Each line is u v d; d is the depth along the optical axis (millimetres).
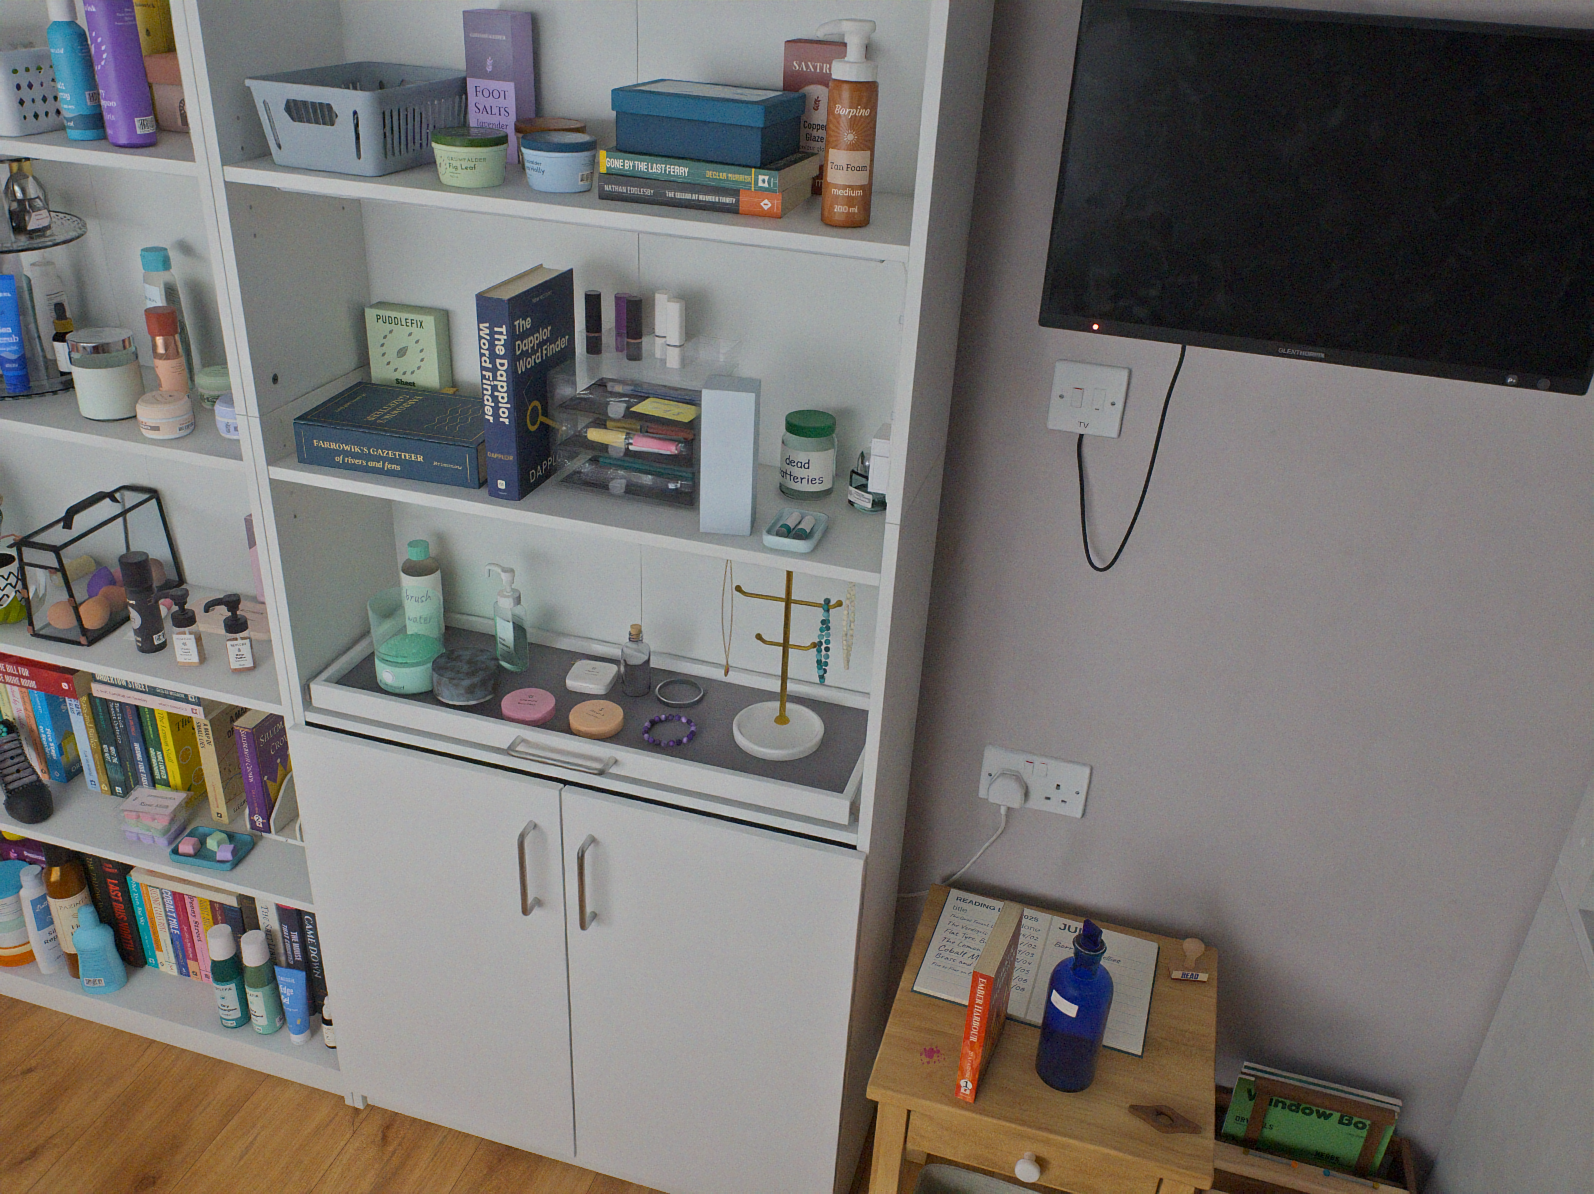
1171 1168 1472
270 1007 2122
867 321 1557
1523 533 1481
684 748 1677
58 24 1461
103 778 2115
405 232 1680
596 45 1505
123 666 1833
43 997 2253
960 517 1669
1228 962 1851
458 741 1714
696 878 1661
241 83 1435
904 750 1736
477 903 1796
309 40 1530
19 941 2223
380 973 1920
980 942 1766
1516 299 1301
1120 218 1373
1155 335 1416
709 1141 1875
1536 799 1615
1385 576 1547
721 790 1615
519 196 1366
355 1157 2032
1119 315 1417
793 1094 1783
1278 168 1310
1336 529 1539
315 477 1580
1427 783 1646
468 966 1858
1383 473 1496
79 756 2169
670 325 1523
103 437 1648
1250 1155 1813
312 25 1530
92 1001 2199
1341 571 1559
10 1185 1959
